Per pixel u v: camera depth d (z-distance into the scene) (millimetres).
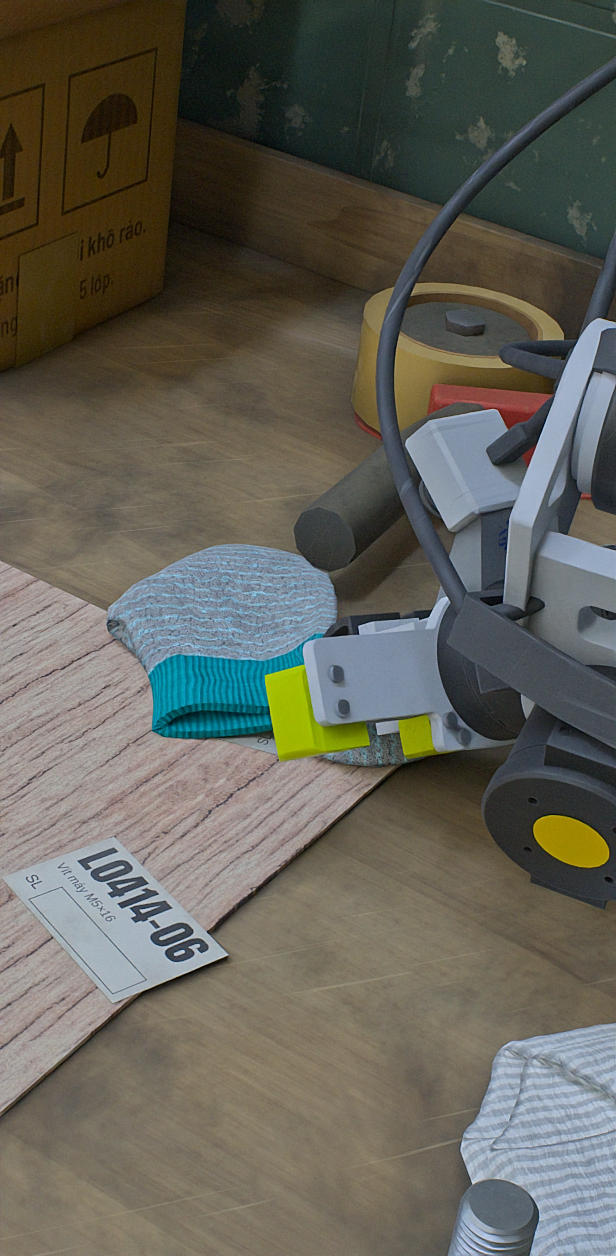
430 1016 631
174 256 1141
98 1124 577
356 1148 580
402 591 853
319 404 999
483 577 655
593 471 542
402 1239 554
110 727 739
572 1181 553
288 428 972
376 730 744
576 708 538
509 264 1071
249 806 708
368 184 1107
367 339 963
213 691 739
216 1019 619
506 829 574
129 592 783
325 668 621
